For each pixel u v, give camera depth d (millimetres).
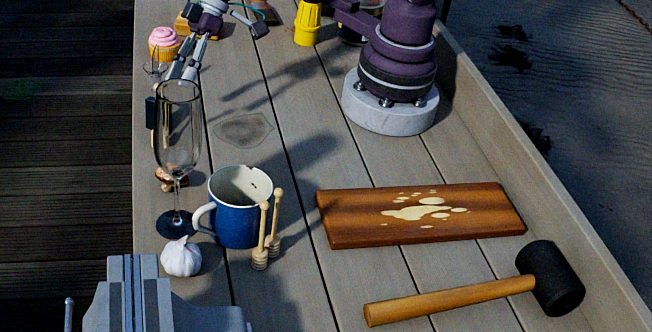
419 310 804
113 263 658
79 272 1860
